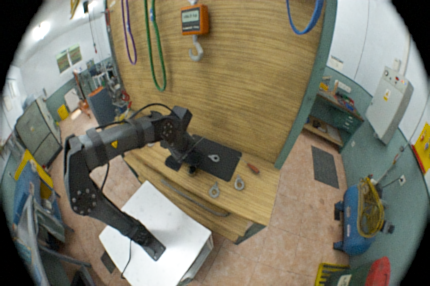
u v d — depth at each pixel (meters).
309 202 1.343
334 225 1.083
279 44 0.328
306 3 0.187
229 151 0.729
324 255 0.879
